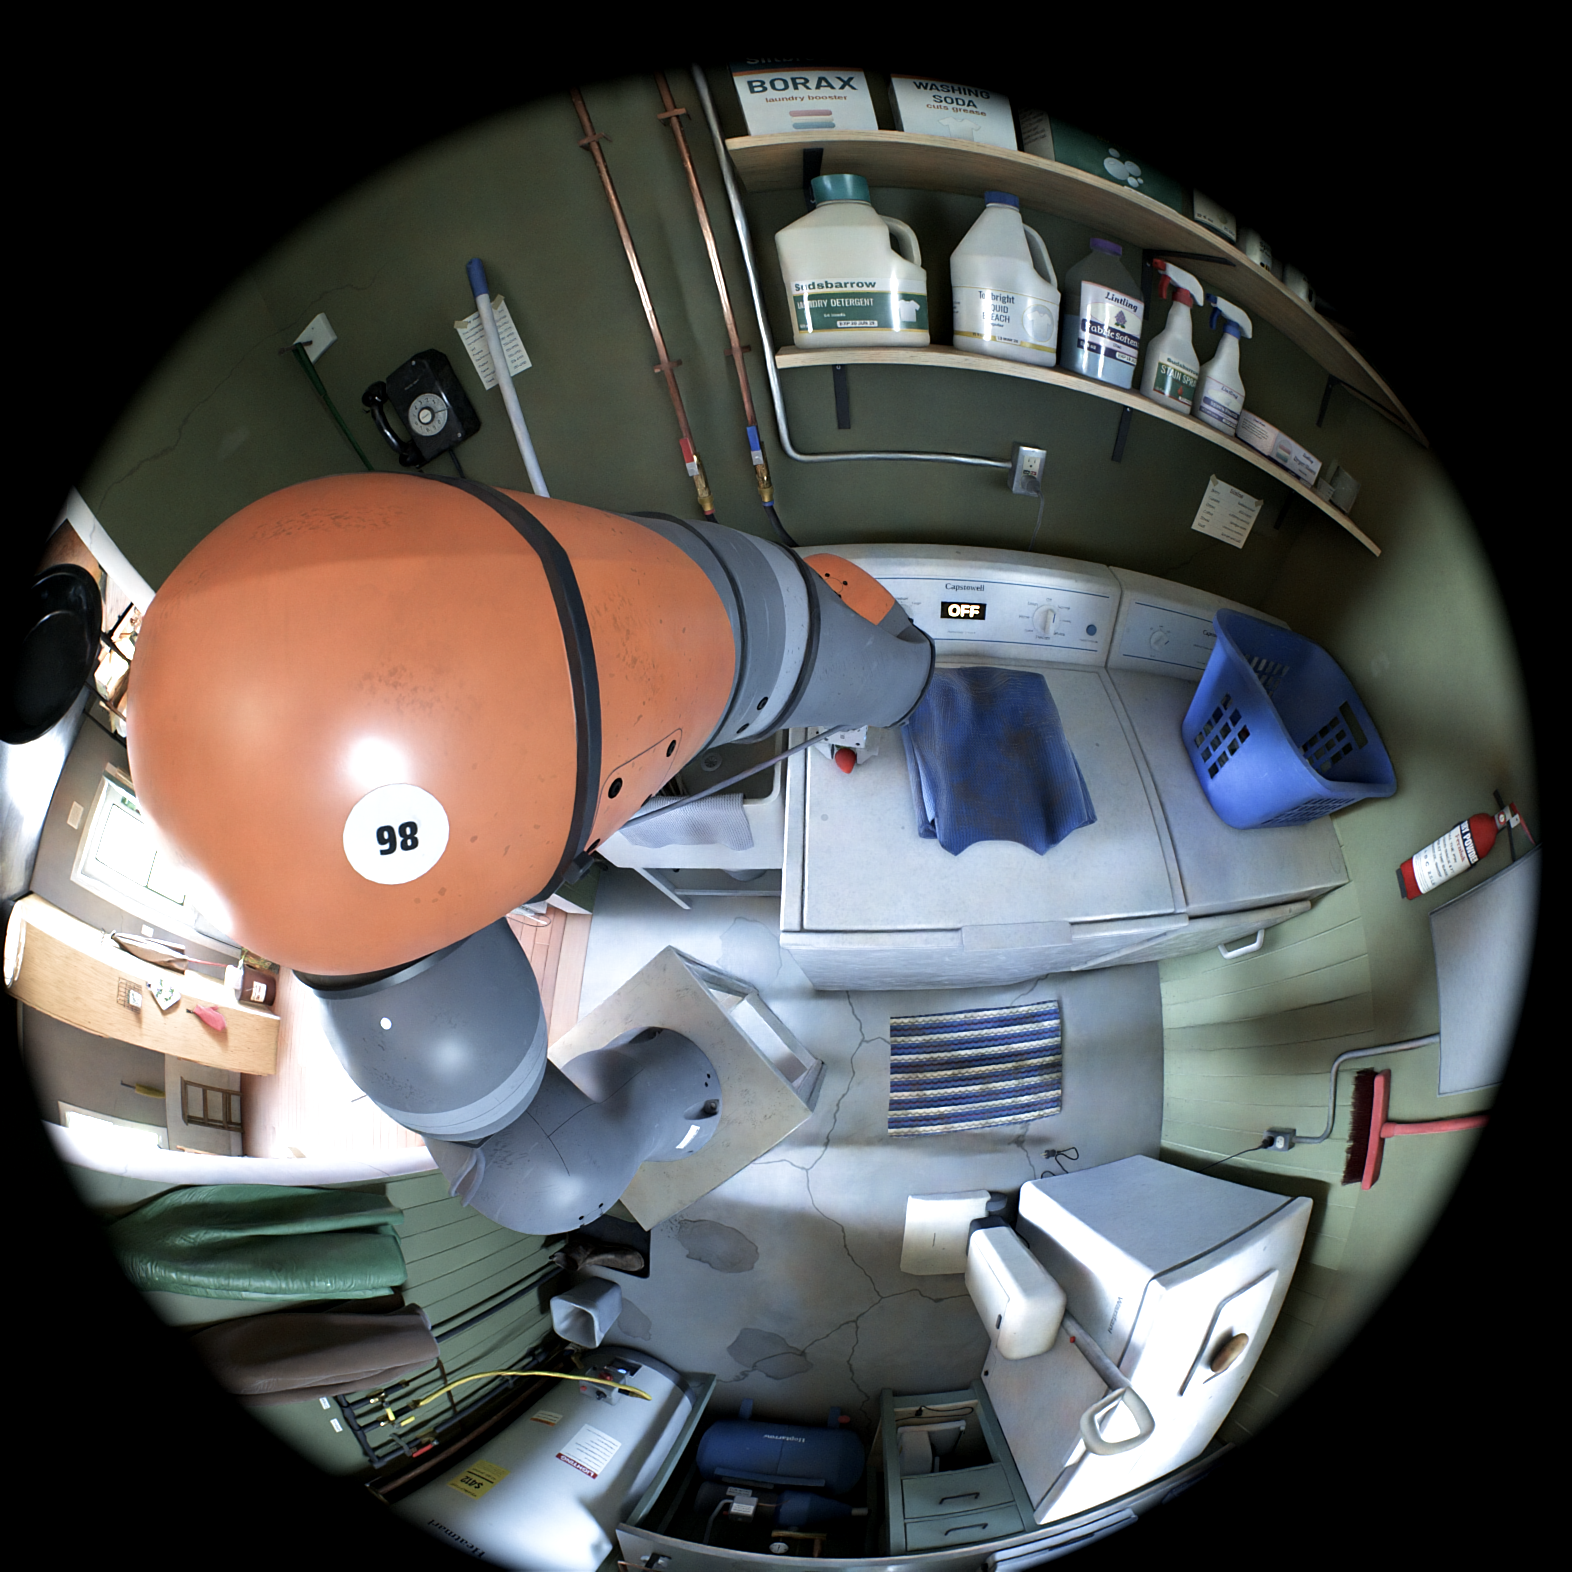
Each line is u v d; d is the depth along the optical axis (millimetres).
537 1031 205
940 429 522
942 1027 1283
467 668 53
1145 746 609
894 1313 851
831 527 760
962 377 415
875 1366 736
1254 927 583
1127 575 579
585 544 73
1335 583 270
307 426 263
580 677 71
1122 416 363
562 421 517
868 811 646
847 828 640
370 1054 123
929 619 713
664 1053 588
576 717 75
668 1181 568
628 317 344
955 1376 639
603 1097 409
